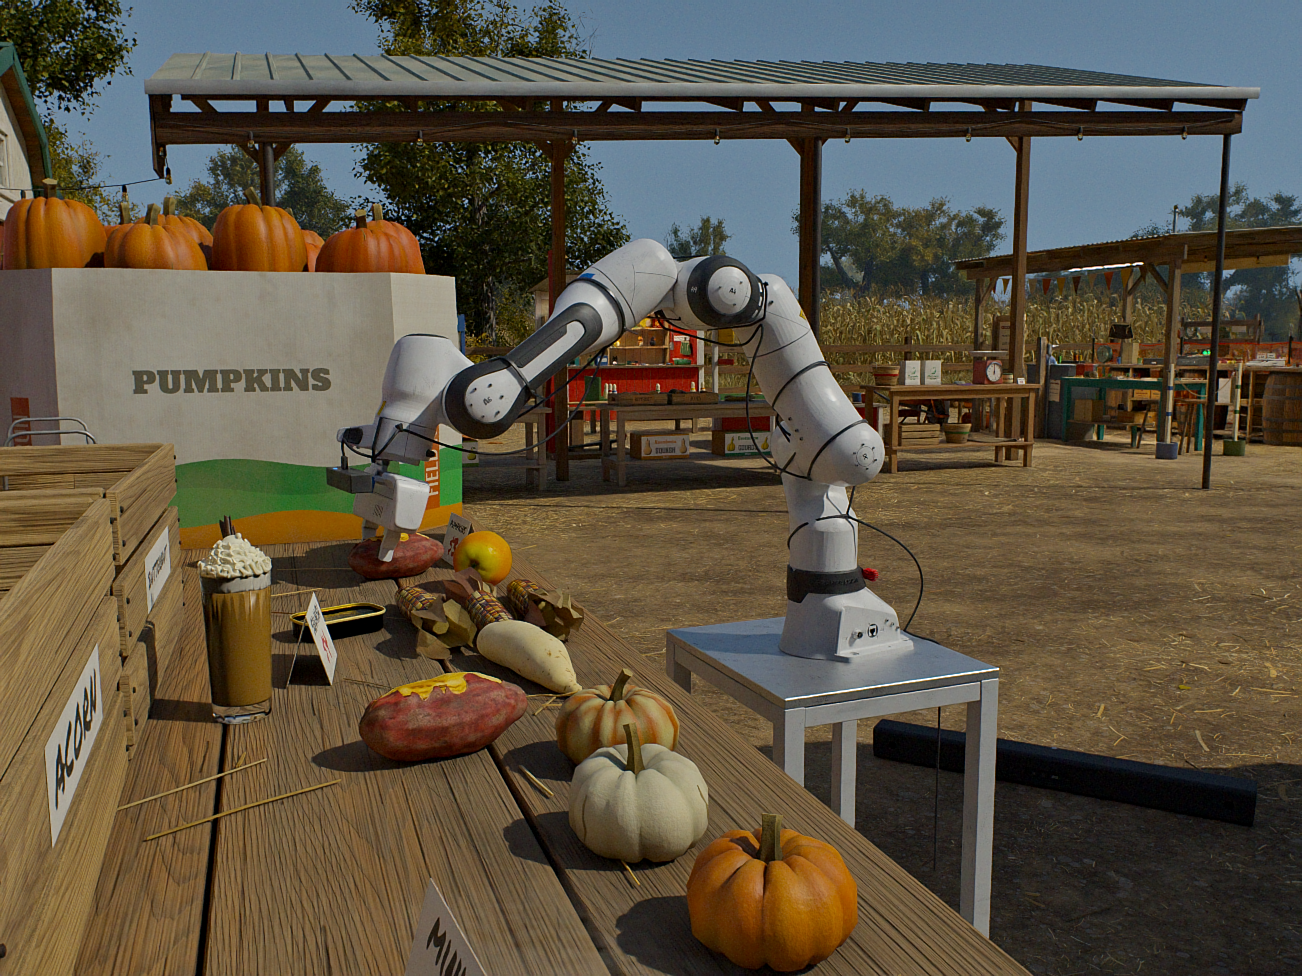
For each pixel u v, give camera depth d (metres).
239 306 1.789
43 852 0.508
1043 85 8.301
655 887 0.674
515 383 1.497
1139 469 10.724
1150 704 3.769
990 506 8.353
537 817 0.775
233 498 1.820
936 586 5.616
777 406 1.740
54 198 1.808
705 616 5.024
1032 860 2.638
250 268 1.881
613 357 19.329
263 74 7.113
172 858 0.715
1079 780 3.003
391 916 0.641
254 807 0.794
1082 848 2.699
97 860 0.665
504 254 28.080
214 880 0.687
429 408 1.550
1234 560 6.240
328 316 1.834
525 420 9.304
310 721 0.976
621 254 1.617
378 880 0.685
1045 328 28.073
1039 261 13.783
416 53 23.396
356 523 1.890
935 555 6.437
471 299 25.862
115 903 0.658
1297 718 3.621
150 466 1.060
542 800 0.803
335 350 1.843
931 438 10.666
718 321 1.611
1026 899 2.449
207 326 1.775
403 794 0.816
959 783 3.102
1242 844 2.716
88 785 0.654
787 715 1.581
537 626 1.190
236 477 1.817
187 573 1.617
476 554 1.460
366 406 1.869
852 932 0.621
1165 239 11.586
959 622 4.890
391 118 6.773
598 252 25.127
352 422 1.865
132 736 0.882
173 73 6.958
